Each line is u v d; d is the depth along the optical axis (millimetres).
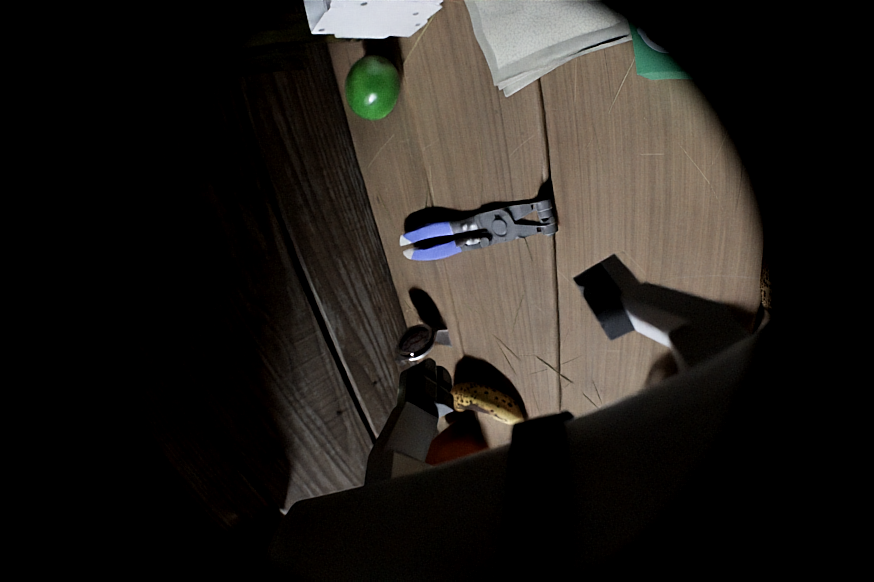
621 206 185
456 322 395
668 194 161
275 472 412
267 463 402
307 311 406
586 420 55
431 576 53
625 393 241
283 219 367
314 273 402
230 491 369
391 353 515
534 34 158
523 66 177
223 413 353
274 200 362
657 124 149
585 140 184
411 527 64
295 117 346
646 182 168
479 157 254
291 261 380
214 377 341
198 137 284
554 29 150
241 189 325
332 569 70
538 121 201
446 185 299
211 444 347
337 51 333
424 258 354
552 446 54
